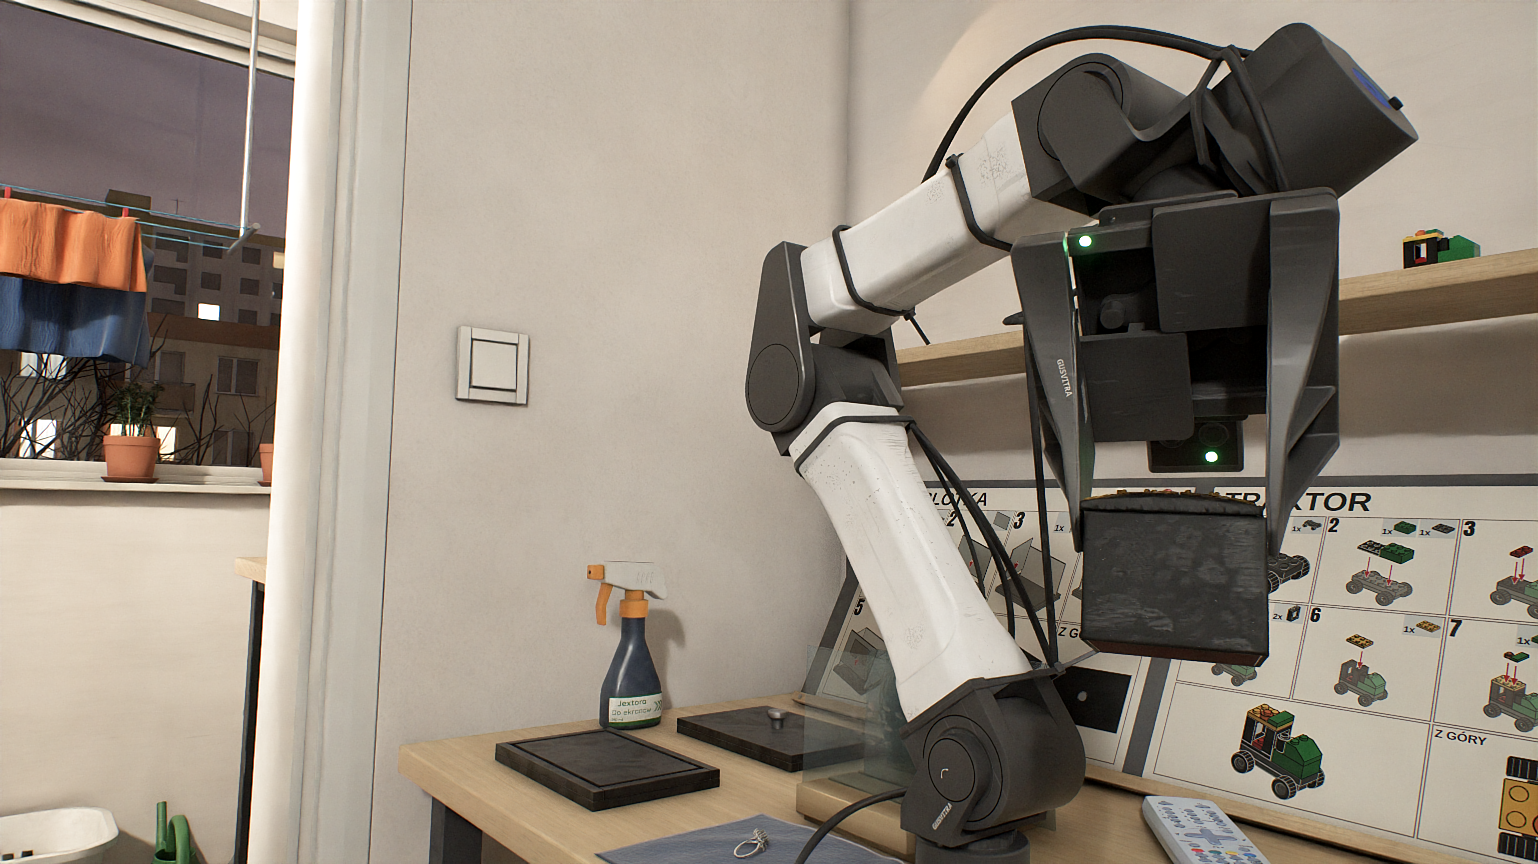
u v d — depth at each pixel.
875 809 0.712
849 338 0.673
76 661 2.352
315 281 1.104
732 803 0.817
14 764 2.272
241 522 2.584
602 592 1.081
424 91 1.113
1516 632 0.730
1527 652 0.718
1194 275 0.374
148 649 2.443
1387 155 0.401
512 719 1.143
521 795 0.828
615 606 1.235
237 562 2.085
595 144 1.248
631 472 1.258
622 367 1.257
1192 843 0.676
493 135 1.162
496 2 1.173
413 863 1.065
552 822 0.759
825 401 0.615
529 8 1.200
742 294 1.386
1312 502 0.894
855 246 0.614
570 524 1.201
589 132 1.244
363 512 1.049
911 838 0.684
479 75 1.155
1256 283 0.367
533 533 1.170
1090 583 0.340
